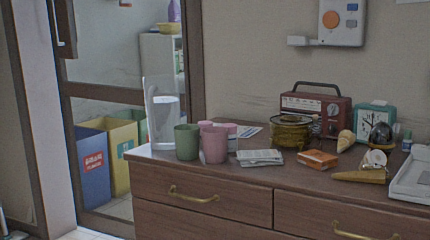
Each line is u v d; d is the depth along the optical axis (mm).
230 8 1486
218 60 1559
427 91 1284
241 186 1072
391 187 939
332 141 1332
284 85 1474
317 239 1019
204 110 1632
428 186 972
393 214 923
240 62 1523
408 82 1300
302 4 1376
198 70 1597
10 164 2245
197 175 1123
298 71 1440
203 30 1553
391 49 1296
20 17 1961
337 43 1323
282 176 1069
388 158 1141
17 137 2163
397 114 1338
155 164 1186
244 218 1094
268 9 1428
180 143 1152
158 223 1228
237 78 1545
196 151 1173
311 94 1360
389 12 1272
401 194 936
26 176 2214
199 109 1640
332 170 1107
